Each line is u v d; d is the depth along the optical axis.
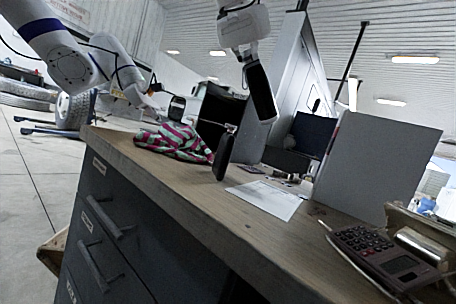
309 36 2.543
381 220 0.481
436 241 0.255
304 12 2.206
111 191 0.444
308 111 3.720
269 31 0.465
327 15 5.909
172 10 8.609
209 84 0.792
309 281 0.187
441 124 11.532
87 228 0.509
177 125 6.878
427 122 11.893
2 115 3.389
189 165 0.479
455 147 14.139
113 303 0.405
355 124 0.508
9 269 0.964
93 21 6.847
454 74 6.673
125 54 0.659
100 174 0.485
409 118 12.216
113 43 0.637
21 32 0.434
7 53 5.584
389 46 6.325
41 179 1.833
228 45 0.566
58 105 3.402
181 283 0.292
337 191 0.524
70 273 0.562
